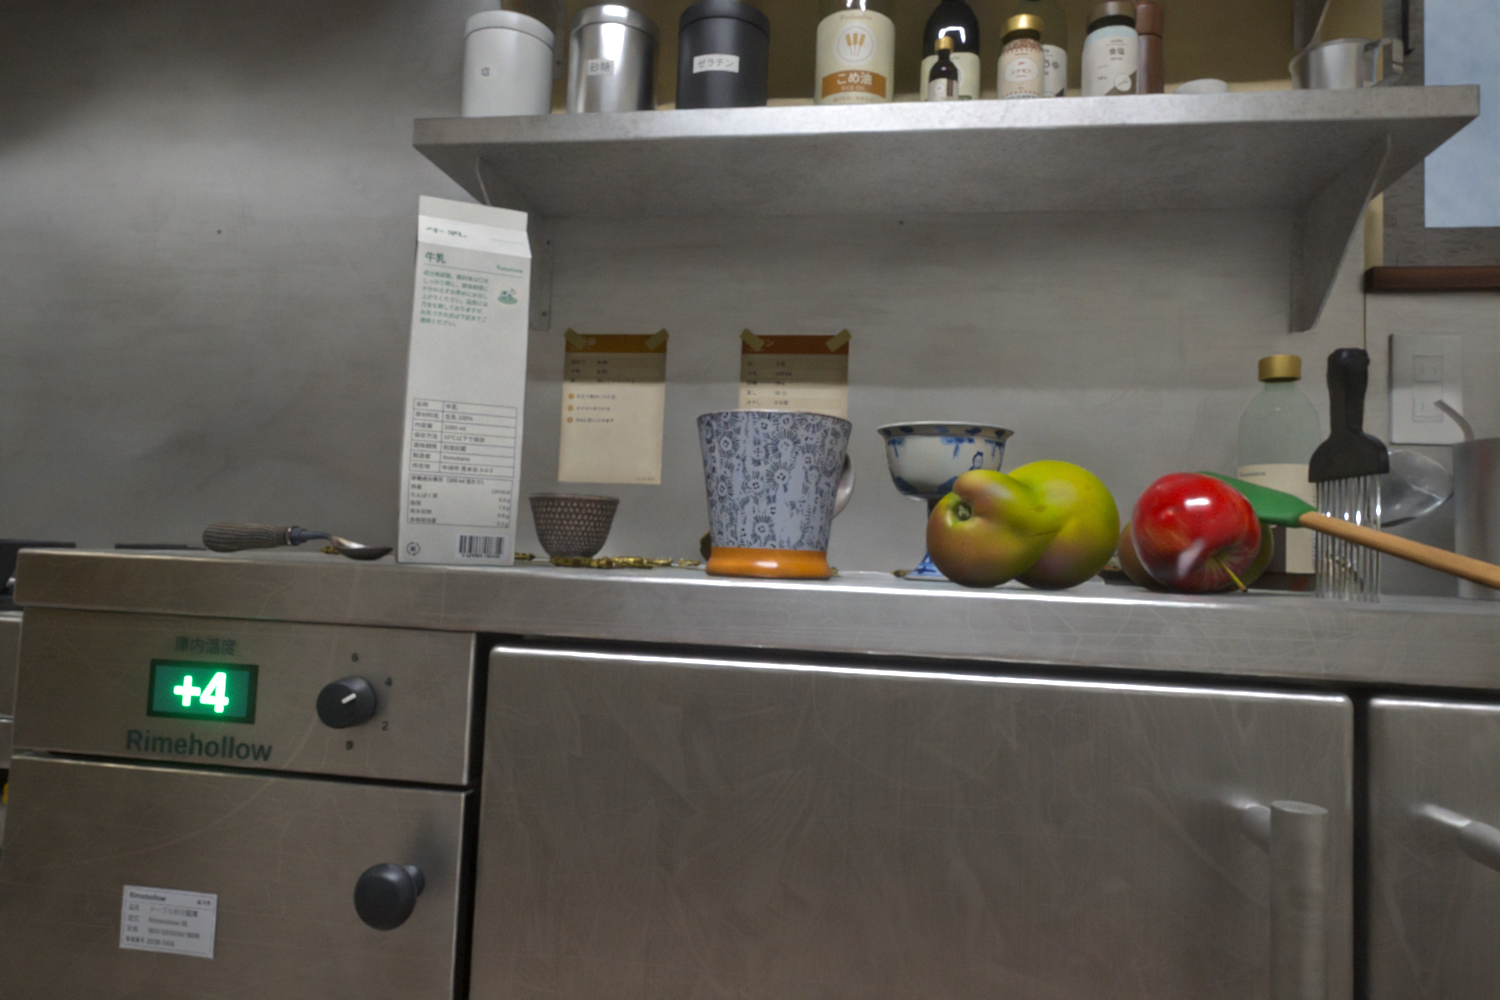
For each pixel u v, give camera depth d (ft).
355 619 1.782
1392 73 2.806
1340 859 1.499
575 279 3.899
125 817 1.839
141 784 1.839
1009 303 3.624
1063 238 3.610
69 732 1.871
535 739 1.712
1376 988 1.483
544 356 3.896
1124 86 2.988
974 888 1.579
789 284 3.760
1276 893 1.349
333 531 3.985
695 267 3.824
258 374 4.089
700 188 3.529
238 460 4.076
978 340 3.632
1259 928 1.509
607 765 1.688
